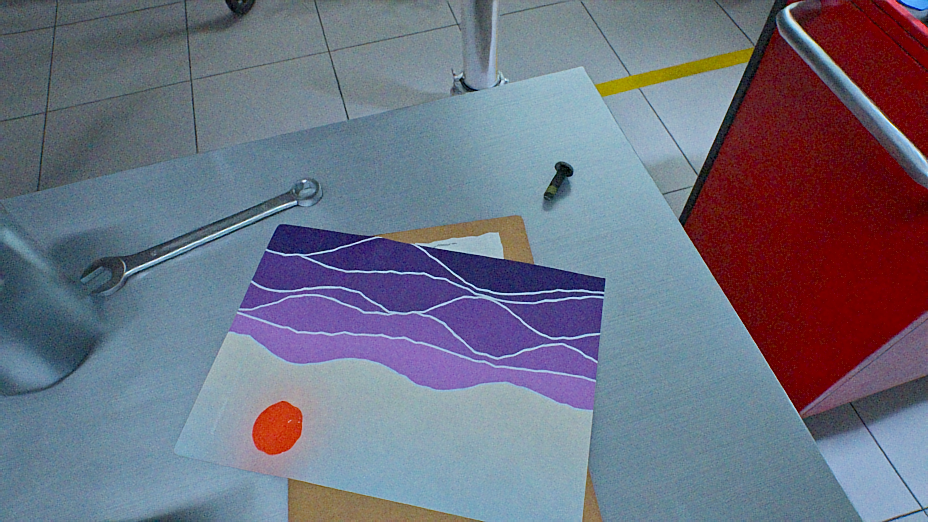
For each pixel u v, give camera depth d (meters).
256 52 2.074
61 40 2.131
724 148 1.141
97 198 0.585
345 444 0.448
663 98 1.921
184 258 0.545
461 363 0.480
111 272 0.530
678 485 0.434
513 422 0.454
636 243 0.546
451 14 2.170
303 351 0.488
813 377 1.065
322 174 0.596
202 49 2.088
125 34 2.142
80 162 1.816
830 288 0.966
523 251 0.539
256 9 2.204
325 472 0.438
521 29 2.119
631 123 1.865
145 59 2.066
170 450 0.453
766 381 0.474
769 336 1.161
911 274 0.808
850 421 1.357
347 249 0.542
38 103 1.959
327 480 0.435
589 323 0.501
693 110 1.890
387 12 2.182
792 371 1.120
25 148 1.852
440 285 0.520
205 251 0.549
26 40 2.133
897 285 0.835
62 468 0.447
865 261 0.880
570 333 0.495
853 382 1.054
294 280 0.526
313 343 0.491
